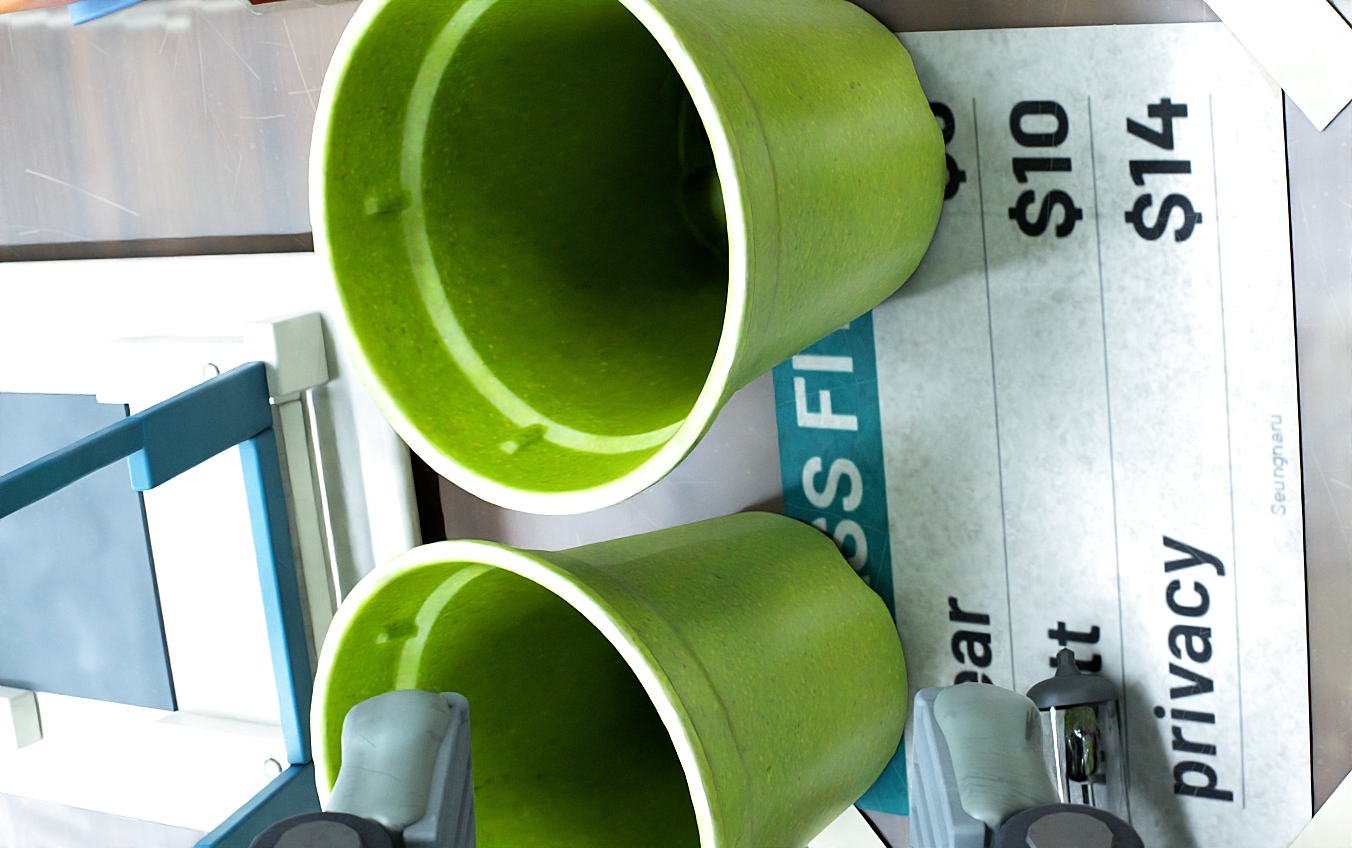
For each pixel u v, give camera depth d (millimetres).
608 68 478
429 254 459
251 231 585
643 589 450
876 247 448
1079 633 472
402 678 484
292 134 571
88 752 648
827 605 481
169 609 615
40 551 640
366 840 252
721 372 400
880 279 458
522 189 474
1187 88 436
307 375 558
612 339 473
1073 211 455
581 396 458
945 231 472
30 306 624
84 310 611
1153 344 450
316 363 561
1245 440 443
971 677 489
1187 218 441
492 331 462
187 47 586
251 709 604
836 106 434
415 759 266
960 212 469
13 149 632
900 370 484
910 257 466
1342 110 420
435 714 273
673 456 409
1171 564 457
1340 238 425
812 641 471
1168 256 445
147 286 595
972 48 460
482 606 486
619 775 518
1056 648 476
